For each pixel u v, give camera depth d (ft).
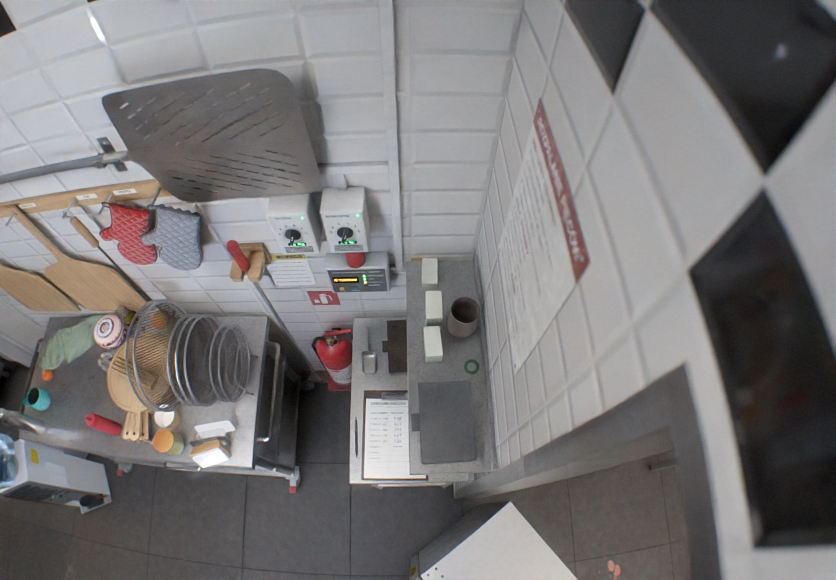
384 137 3.055
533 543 4.290
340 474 7.237
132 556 6.277
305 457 7.367
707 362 0.853
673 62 0.897
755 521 0.638
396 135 2.976
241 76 2.227
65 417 4.748
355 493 7.082
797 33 0.499
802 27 0.484
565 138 1.719
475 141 3.107
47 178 3.054
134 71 2.330
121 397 4.729
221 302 5.283
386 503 7.007
